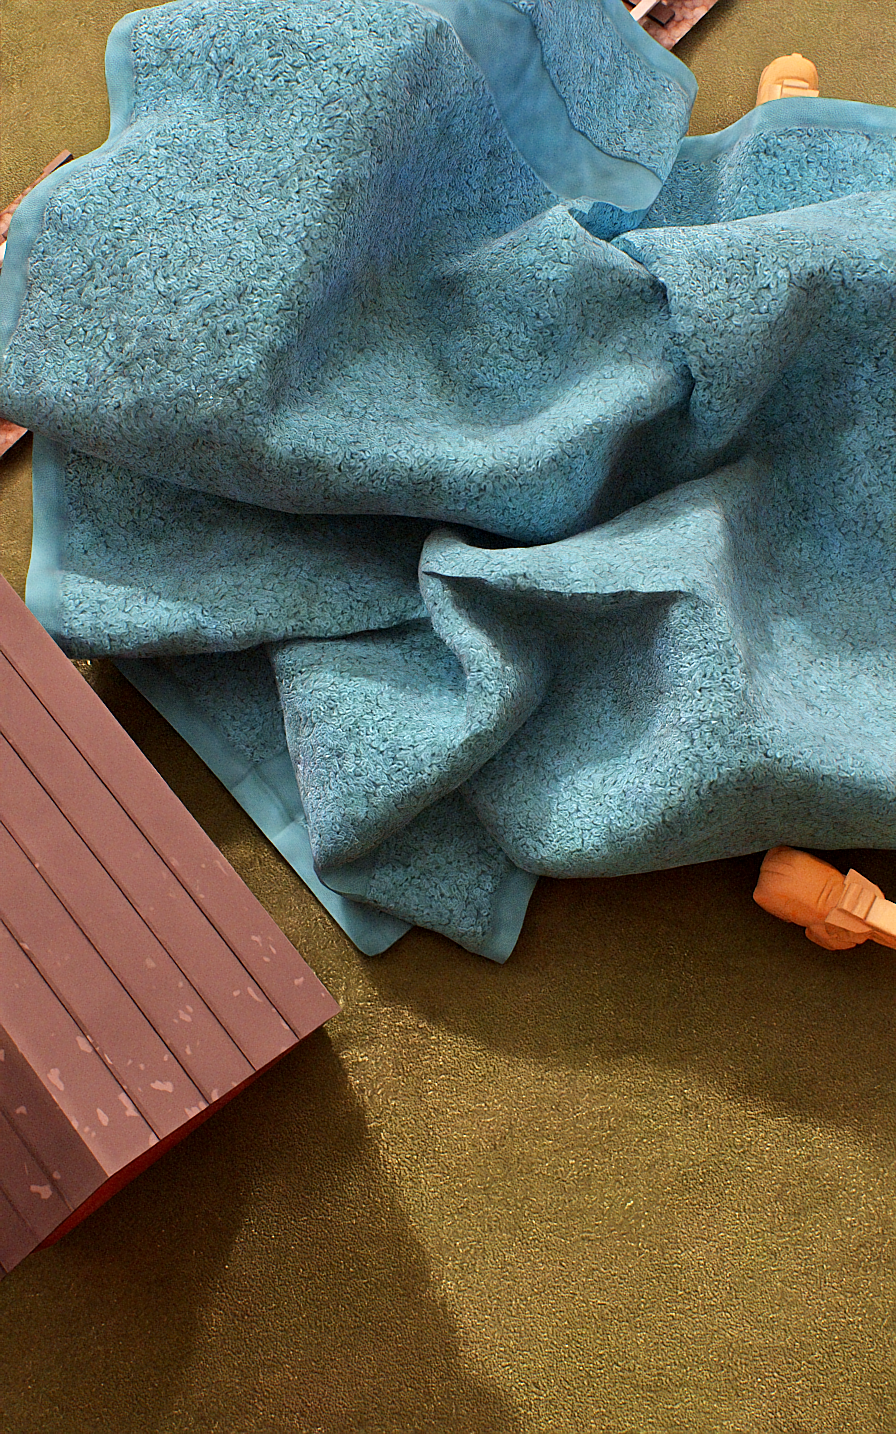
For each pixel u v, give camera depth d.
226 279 0.390
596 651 0.432
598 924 0.438
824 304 0.419
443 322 0.434
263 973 0.352
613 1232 0.413
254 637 0.426
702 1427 0.398
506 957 0.429
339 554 0.445
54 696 0.373
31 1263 0.411
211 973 0.345
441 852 0.431
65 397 0.412
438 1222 0.414
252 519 0.452
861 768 0.397
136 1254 0.412
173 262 0.393
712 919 0.438
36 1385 0.402
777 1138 0.420
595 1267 0.410
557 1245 0.412
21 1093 0.314
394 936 0.433
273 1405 0.400
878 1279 0.409
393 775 0.403
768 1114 0.422
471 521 0.415
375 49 0.390
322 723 0.416
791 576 0.464
